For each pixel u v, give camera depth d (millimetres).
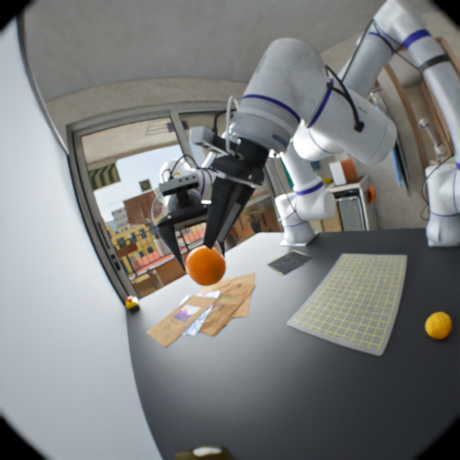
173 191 363
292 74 179
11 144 161
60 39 267
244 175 208
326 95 181
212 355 440
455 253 284
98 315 452
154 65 977
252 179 243
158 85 1159
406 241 532
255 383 308
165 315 742
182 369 404
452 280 229
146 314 793
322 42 1026
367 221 1341
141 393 316
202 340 519
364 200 1320
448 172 284
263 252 1106
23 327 104
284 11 636
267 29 855
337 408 171
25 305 133
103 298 609
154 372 402
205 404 274
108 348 367
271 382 298
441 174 313
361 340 295
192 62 1115
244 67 1395
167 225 378
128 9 356
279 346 400
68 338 212
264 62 190
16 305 111
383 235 673
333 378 243
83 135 915
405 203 1277
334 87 170
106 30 429
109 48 587
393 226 1463
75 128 839
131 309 846
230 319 590
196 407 267
